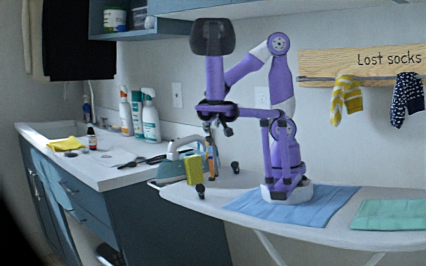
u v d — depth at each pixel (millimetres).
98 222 859
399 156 1132
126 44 1666
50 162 1026
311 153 1241
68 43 1330
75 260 998
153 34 1225
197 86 1448
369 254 1134
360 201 902
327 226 746
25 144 1197
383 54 1161
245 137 1344
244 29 1375
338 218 792
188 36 1400
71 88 1748
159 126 1445
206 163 1151
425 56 1114
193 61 1465
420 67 1117
